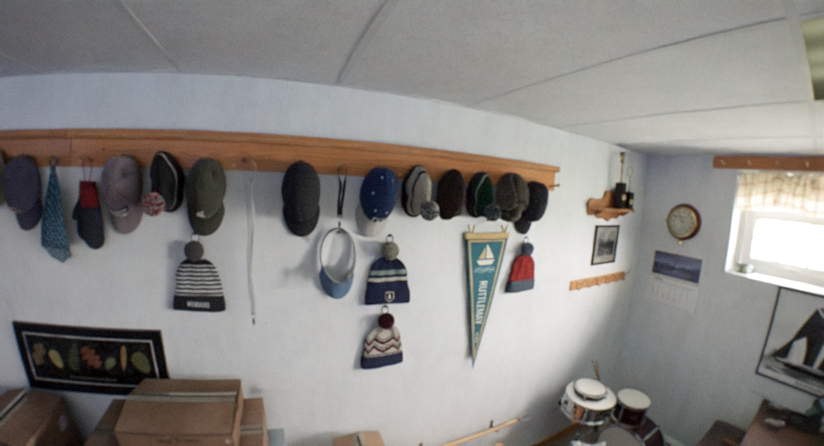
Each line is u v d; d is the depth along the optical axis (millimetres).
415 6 588
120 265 916
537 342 1769
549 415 1950
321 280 1218
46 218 732
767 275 1355
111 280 903
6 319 700
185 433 730
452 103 1352
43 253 776
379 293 1298
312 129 1158
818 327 909
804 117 641
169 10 533
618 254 2027
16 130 658
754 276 1352
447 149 1389
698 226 1676
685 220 1772
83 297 856
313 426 1272
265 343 1162
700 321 1630
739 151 1355
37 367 753
